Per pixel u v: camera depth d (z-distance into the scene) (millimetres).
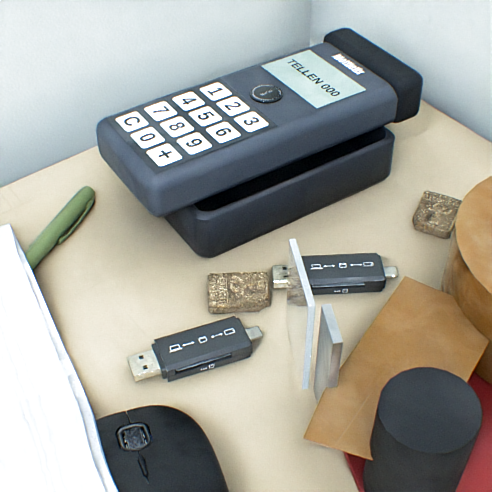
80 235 426
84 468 293
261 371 359
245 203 399
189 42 540
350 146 468
